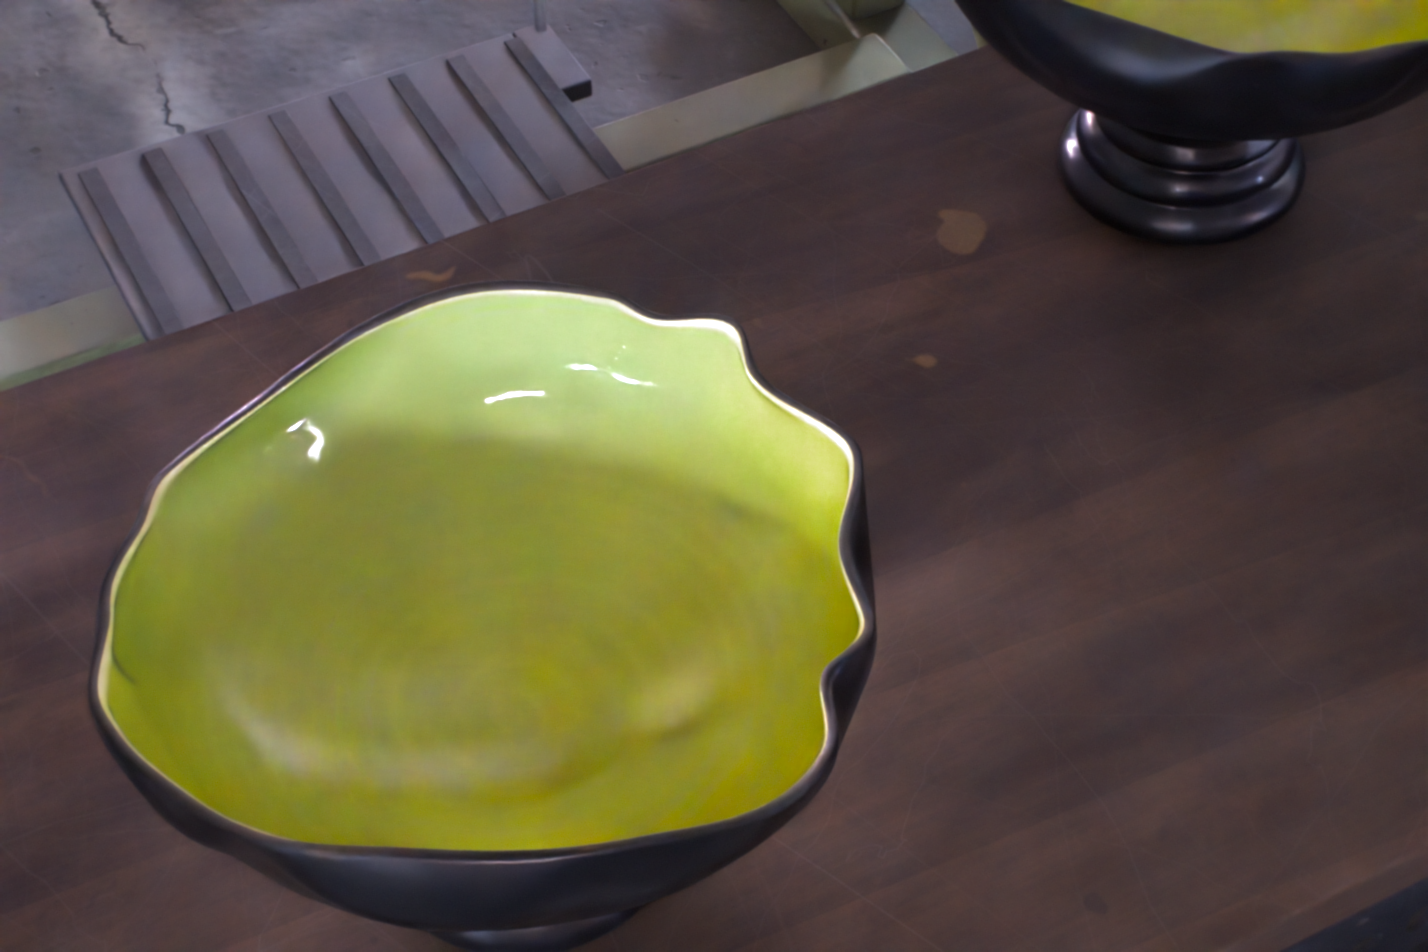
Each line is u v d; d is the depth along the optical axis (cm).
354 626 58.9
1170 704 64.7
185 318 129.3
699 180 80.4
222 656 56.6
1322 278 76.5
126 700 52.0
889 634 66.5
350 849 48.0
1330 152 80.9
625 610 59.5
